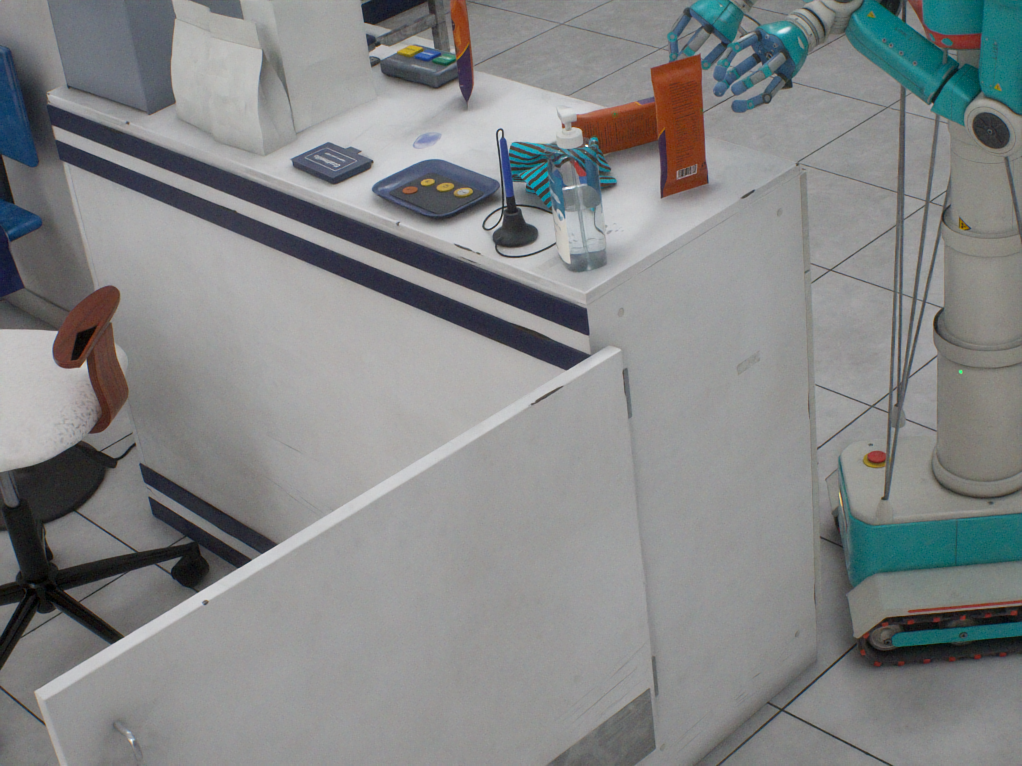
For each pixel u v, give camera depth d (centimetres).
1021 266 278.4
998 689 293.3
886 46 251.6
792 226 261.0
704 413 259.3
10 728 312.5
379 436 285.6
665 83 242.9
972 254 276.6
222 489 335.5
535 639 242.3
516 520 231.8
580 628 248.4
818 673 302.3
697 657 278.0
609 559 247.8
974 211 274.3
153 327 326.0
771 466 276.3
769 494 278.3
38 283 433.9
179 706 202.0
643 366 245.8
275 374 300.9
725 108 499.3
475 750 241.2
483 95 290.6
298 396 298.6
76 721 192.3
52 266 423.5
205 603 199.9
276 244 280.8
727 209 248.6
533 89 290.4
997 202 272.3
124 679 195.2
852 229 432.4
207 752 207.3
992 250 275.1
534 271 238.9
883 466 308.7
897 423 286.2
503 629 237.0
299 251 276.9
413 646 226.0
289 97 283.5
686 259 245.4
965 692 293.7
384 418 282.1
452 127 281.3
